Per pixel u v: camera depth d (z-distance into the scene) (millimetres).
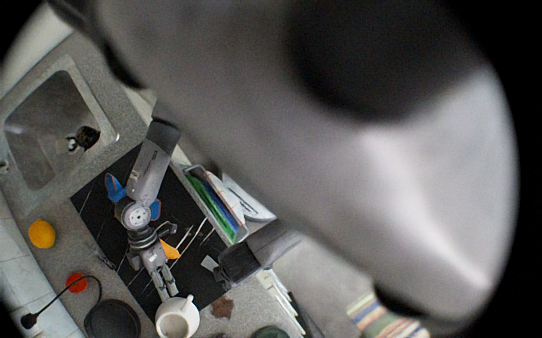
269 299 709
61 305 699
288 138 92
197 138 112
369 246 93
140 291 709
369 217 91
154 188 509
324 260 1597
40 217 727
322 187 92
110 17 103
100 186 730
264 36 95
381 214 90
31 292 624
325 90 93
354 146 92
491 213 90
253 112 93
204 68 94
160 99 111
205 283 710
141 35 98
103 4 103
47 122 916
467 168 91
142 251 519
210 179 822
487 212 90
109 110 748
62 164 910
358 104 84
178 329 691
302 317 1126
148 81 108
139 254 522
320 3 64
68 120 921
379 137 92
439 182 91
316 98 92
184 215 723
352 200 91
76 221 726
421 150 92
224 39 95
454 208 90
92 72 758
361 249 95
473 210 90
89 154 737
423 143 92
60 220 726
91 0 147
